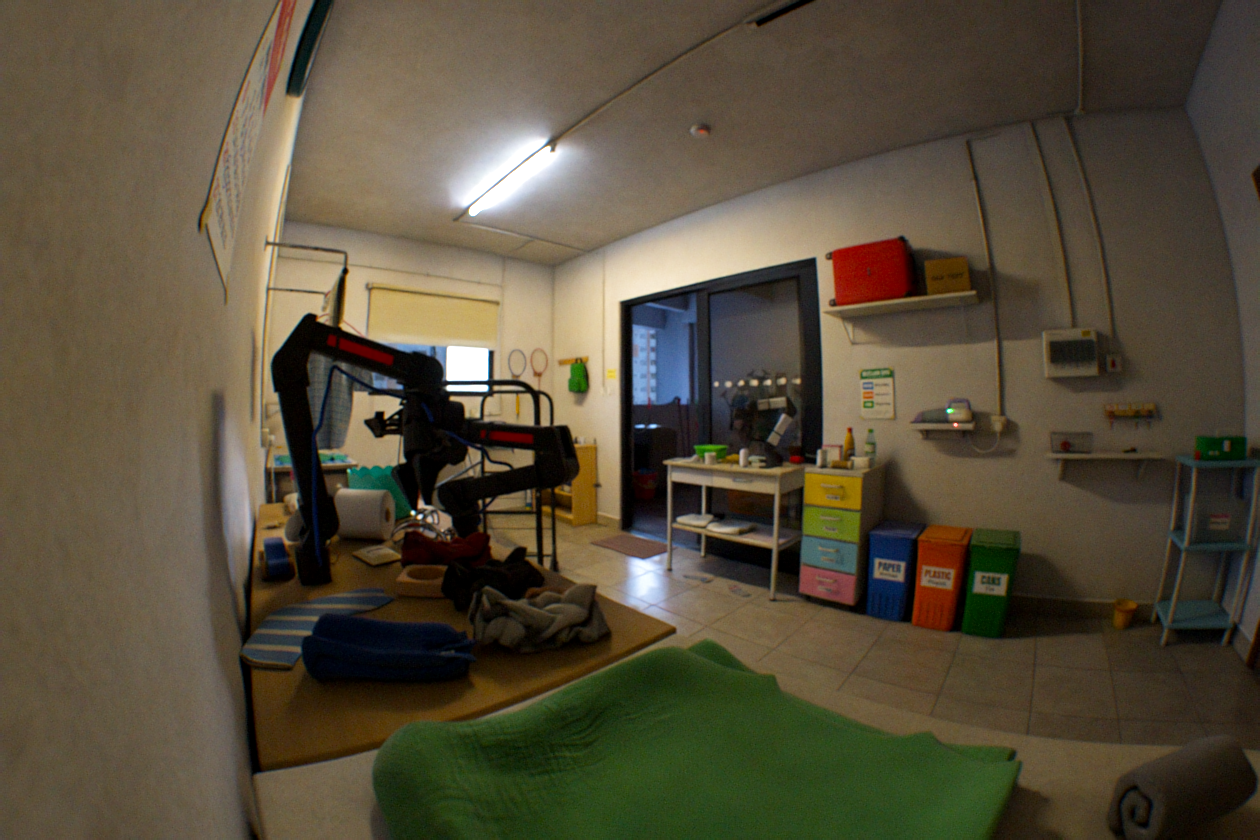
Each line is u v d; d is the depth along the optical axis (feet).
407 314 12.849
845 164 8.615
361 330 11.983
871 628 6.546
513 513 6.083
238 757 0.675
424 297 13.230
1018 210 6.075
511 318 15.497
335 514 2.161
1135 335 4.596
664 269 12.606
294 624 1.552
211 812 0.343
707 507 11.553
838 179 8.766
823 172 9.016
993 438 6.615
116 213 0.321
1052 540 5.648
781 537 8.701
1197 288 3.523
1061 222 5.483
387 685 1.287
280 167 4.132
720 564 10.416
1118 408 4.835
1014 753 0.572
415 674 1.328
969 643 5.401
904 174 7.675
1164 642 3.103
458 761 0.693
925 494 7.526
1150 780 0.246
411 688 1.295
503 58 5.700
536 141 8.202
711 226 11.379
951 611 5.906
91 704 0.169
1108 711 2.676
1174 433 4.000
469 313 14.288
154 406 0.592
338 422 5.982
